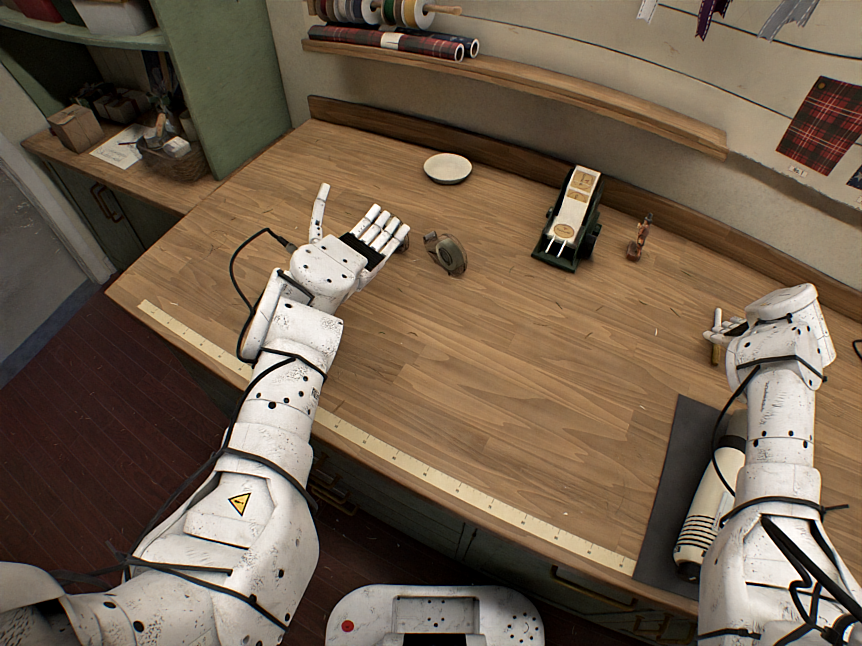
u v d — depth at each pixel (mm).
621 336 747
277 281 496
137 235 1450
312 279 500
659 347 733
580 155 913
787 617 262
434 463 618
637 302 792
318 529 1379
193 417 1600
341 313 771
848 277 737
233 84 993
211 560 295
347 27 847
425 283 812
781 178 695
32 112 1383
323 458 905
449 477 606
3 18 1019
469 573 1304
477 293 799
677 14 578
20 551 1241
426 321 762
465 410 667
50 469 1425
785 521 320
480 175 1008
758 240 809
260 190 981
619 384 692
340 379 696
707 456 610
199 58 864
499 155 995
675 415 653
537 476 606
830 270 753
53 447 1481
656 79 686
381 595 945
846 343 738
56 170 1456
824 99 544
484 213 928
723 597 297
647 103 716
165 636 220
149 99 1012
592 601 888
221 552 307
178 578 273
